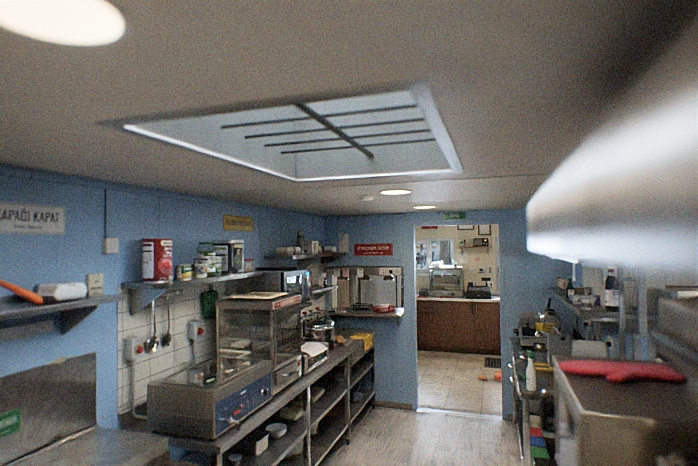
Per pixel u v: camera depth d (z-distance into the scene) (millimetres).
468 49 794
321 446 3582
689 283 4070
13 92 981
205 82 937
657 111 240
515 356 3759
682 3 649
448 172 2135
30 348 1895
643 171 265
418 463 3682
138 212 2488
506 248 4578
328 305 5189
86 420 2145
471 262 7863
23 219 1875
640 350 2590
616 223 325
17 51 778
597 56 831
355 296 6392
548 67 881
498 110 1162
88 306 1974
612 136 330
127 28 688
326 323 3860
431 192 3001
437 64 859
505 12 668
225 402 2247
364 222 5068
